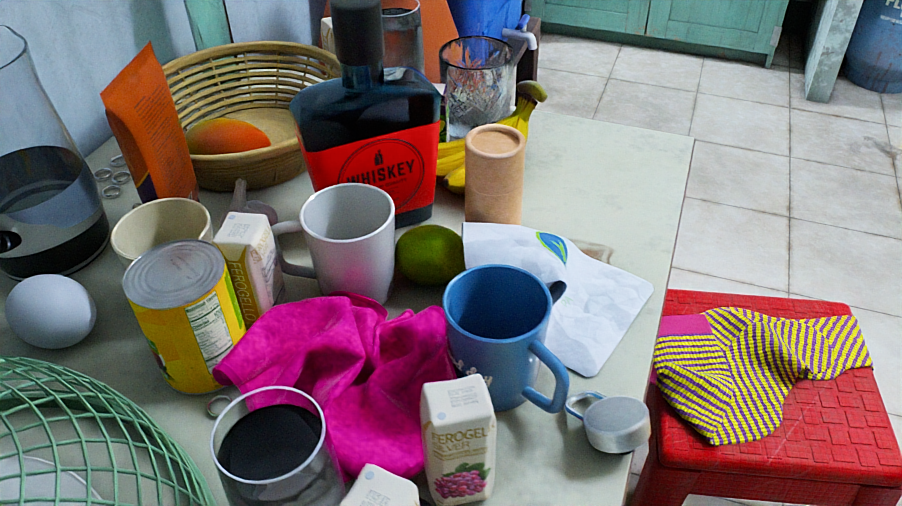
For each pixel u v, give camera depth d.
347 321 0.571
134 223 0.629
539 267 0.577
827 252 1.784
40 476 0.500
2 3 0.701
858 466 0.835
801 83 2.426
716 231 1.851
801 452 0.851
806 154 2.106
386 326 0.592
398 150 0.663
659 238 0.708
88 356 0.606
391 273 0.634
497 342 0.493
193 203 0.633
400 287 0.663
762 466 0.845
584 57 2.579
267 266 0.583
